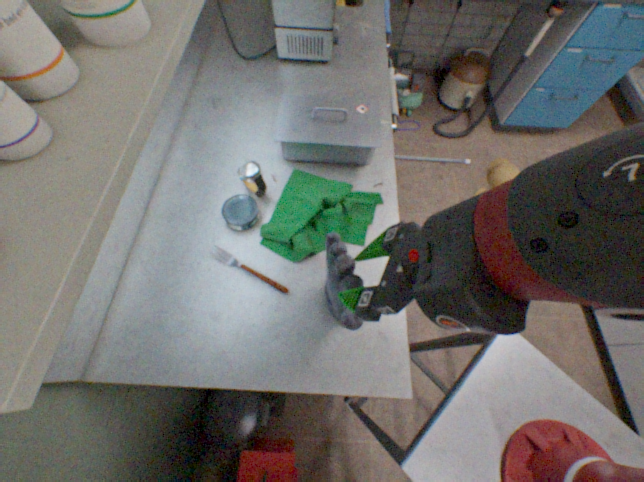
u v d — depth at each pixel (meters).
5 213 0.246
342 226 0.656
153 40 0.355
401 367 0.550
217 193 0.708
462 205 0.207
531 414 0.515
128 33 0.344
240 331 0.569
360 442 1.238
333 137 0.684
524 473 0.459
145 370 0.534
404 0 1.830
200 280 0.611
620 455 0.493
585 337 1.461
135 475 0.741
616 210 0.120
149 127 0.317
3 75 0.275
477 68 1.874
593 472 0.389
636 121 2.156
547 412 0.517
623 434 0.507
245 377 0.534
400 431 1.260
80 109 0.301
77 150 0.278
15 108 0.247
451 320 0.196
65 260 0.230
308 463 1.201
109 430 0.634
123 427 0.680
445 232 0.206
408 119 2.095
